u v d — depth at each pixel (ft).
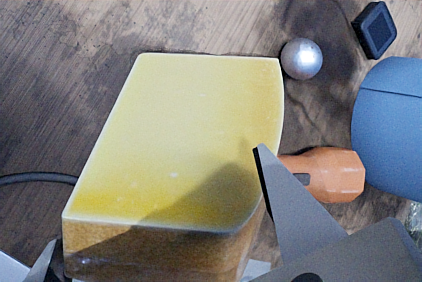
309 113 1.983
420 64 2.102
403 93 2.000
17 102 1.343
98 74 1.475
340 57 2.087
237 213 0.553
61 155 1.411
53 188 1.398
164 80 0.774
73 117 1.432
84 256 0.549
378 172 2.067
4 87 1.324
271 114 0.719
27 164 1.358
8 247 1.329
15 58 1.340
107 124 0.670
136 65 0.806
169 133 0.664
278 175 0.504
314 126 1.999
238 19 1.778
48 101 1.391
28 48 1.360
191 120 0.692
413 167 1.921
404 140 1.937
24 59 1.354
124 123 0.675
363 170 1.880
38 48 1.375
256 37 1.826
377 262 0.278
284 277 0.296
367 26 2.102
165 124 0.680
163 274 0.553
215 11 1.720
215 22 1.720
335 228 0.400
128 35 1.532
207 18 1.701
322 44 2.024
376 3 2.161
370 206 2.201
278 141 0.667
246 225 0.548
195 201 0.563
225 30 1.745
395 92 2.026
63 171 1.415
